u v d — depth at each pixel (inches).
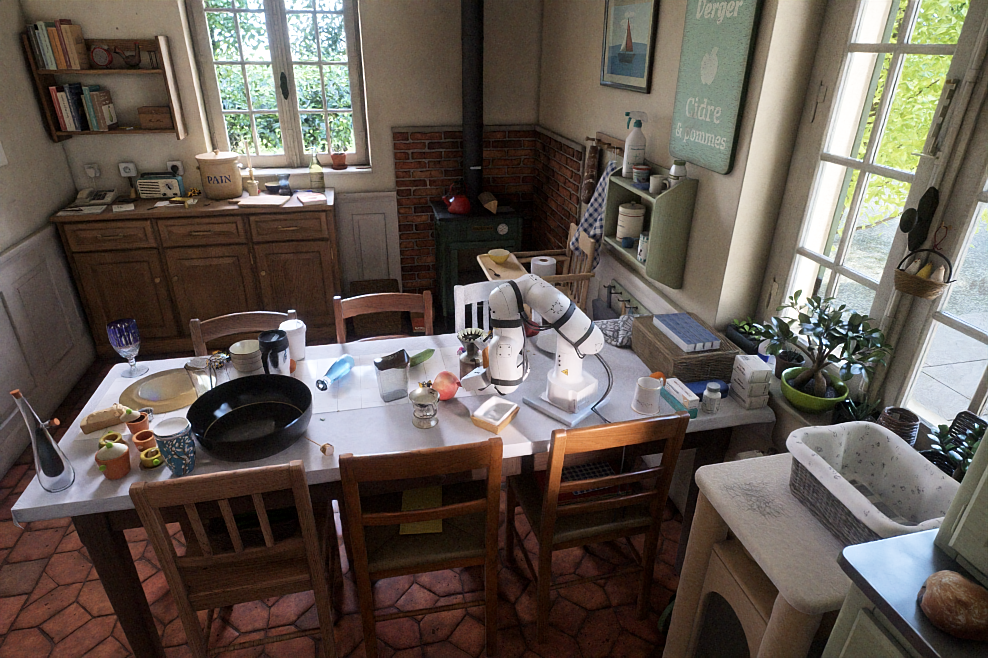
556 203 145.01
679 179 84.73
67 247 127.26
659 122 93.99
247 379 68.69
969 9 51.09
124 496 55.52
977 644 32.59
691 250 88.03
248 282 138.75
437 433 65.07
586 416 68.08
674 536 91.60
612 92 110.10
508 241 146.27
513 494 81.53
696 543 58.28
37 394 114.37
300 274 140.81
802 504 52.28
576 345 60.88
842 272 67.89
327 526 71.98
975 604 32.44
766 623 50.14
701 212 84.52
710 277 83.73
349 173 150.68
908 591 35.77
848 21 63.67
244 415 67.17
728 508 51.94
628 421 60.38
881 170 61.56
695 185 84.69
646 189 89.93
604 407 70.17
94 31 126.65
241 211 130.89
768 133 72.71
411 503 72.29
